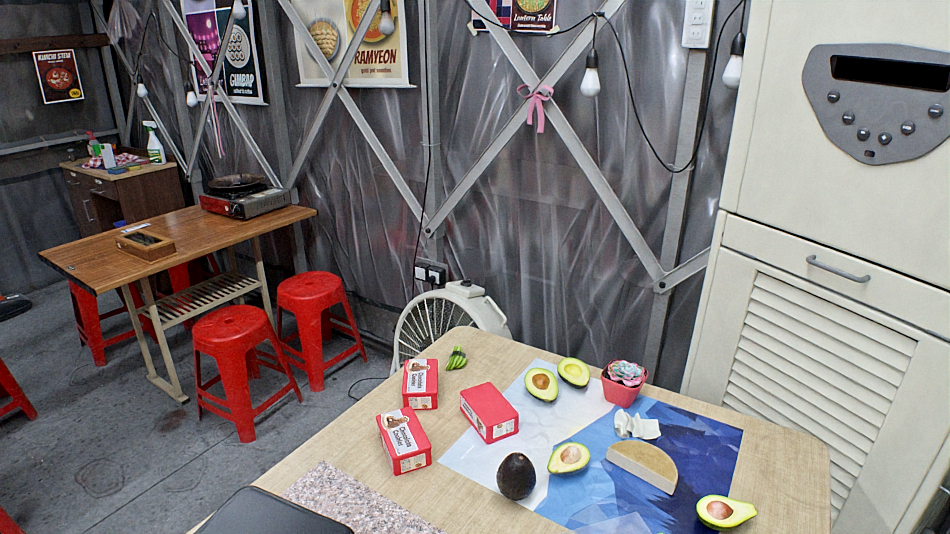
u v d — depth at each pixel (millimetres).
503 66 3240
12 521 1348
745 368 1155
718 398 1232
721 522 762
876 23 755
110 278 1710
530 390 1096
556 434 1005
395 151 3998
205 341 1868
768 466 906
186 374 2394
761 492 850
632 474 903
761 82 973
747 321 1123
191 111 3444
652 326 1706
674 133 2810
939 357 764
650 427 1015
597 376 1183
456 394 1125
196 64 2713
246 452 1928
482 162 1832
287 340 2487
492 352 1280
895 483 858
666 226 1560
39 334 2705
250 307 2093
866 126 804
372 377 2395
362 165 4253
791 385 1047
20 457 1832
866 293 865
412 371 1125
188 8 2576
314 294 2204
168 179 2967
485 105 3415
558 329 2598
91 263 1836
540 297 3155
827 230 912
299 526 684
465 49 3344
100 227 3055
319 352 2251
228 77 2596
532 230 3562
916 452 817
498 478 839
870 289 857
